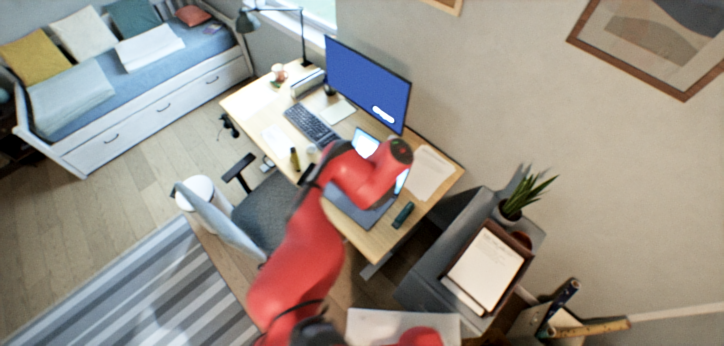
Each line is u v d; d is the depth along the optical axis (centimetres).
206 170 226.7
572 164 95.9
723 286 75.1
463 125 127.8
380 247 117.0
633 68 64.0
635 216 87.0
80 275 173.4
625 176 82.7
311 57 191.5
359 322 88.0
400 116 121.4
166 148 240.1
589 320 135.4
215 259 184.9
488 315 99.7
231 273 180.0
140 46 231.0
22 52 190.8
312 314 36.9
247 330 159.9
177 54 226.9
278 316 33.8
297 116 155.7
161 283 173.2
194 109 268.7
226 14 259.6
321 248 42.2
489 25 89.1
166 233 193.6
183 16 249.1
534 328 133.9
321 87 173.1
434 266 116.3
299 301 36.3
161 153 236.8
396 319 88.5
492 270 105.5
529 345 139.0
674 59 56.9
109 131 213.7
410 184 134.0
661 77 60.9
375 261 113.7
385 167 59.6
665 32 55.5
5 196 208.2
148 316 160.9
